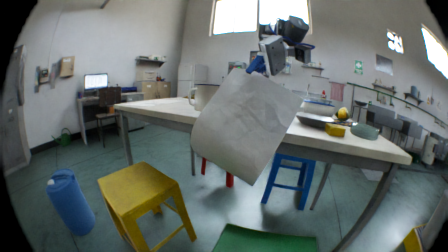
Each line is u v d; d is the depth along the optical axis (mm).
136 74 2676
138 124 2511
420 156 1234
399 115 1757
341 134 281
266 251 284
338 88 2399
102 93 1450
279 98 304
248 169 318
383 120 1785
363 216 258
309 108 640
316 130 328
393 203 686
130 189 454
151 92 2855
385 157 194
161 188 503
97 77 1797
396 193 796
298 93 2856
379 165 224
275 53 330
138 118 556
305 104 647
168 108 505
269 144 300
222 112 352
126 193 426
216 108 361
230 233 346
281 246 295
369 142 252
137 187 476
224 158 348
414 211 390
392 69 1643
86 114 1812
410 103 1482
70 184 407
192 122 386
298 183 1266
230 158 337
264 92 315
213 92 456
